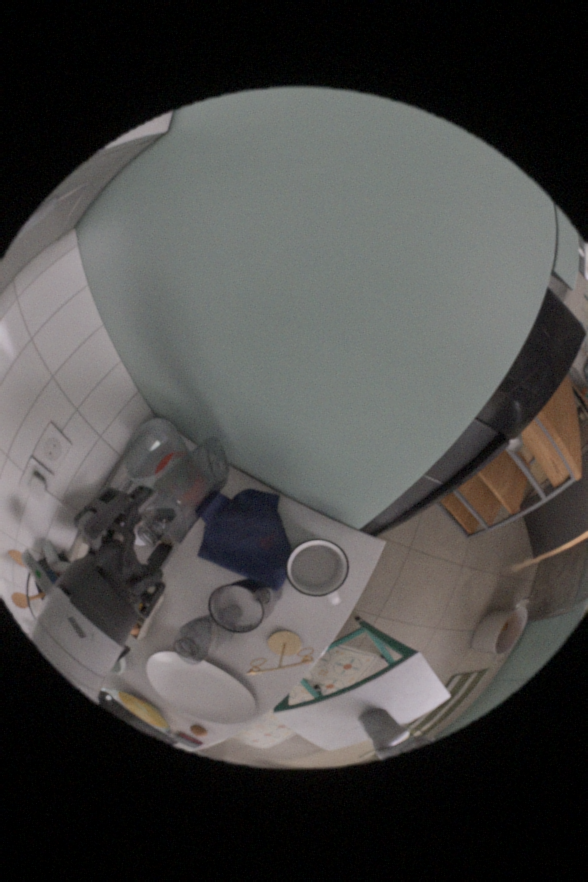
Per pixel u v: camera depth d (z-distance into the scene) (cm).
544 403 7.6
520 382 8.2
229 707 14.9
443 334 9.5
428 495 23.2
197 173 6.0
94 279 19.6
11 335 8.6
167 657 20.8
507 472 87.6
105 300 22.9
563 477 42.0
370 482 24.5
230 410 28.0
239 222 9.2
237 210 8.5
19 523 14.1
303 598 32.9
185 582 33.1
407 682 25.4
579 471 31.3
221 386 24.7
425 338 10.3
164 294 16.9
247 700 16.8
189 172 5.8
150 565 19.1
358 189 5.6
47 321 16.6
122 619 8.4
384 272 8.8
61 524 28.7
